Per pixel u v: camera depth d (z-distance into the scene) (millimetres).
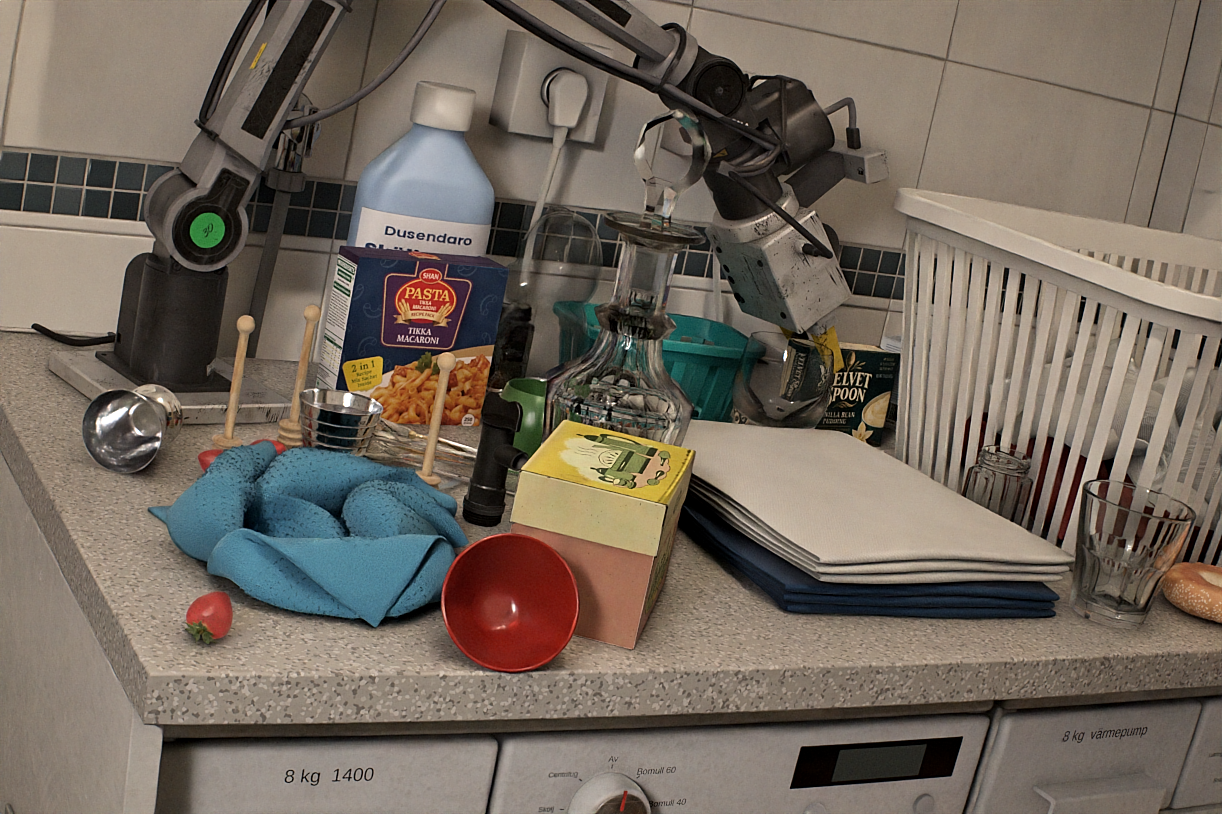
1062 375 1595
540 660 988
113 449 1182
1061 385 1597
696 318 1645
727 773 1165
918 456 1616
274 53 1281
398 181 1421
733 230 1505
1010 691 1177
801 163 1508
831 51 1726
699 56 1437
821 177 1537
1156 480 1461
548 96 1575
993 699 1172
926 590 1206
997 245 1408
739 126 1453
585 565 1045
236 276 1520
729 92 1451
